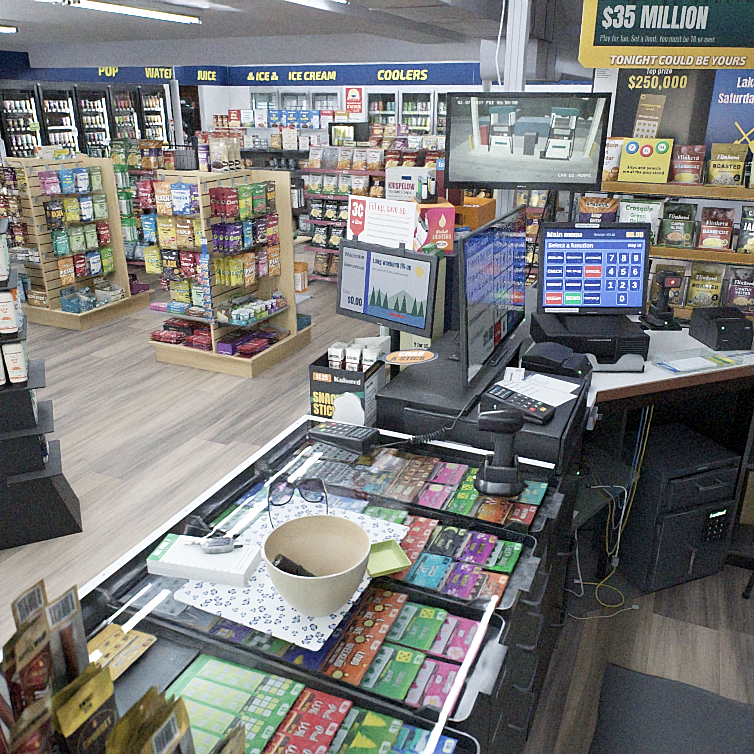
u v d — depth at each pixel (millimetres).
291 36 7332
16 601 724
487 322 1965
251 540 1375
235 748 682
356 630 1199
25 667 685
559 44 4305
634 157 2763
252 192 4676
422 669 1125
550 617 2080
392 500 1579
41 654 702
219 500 1586
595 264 2493
